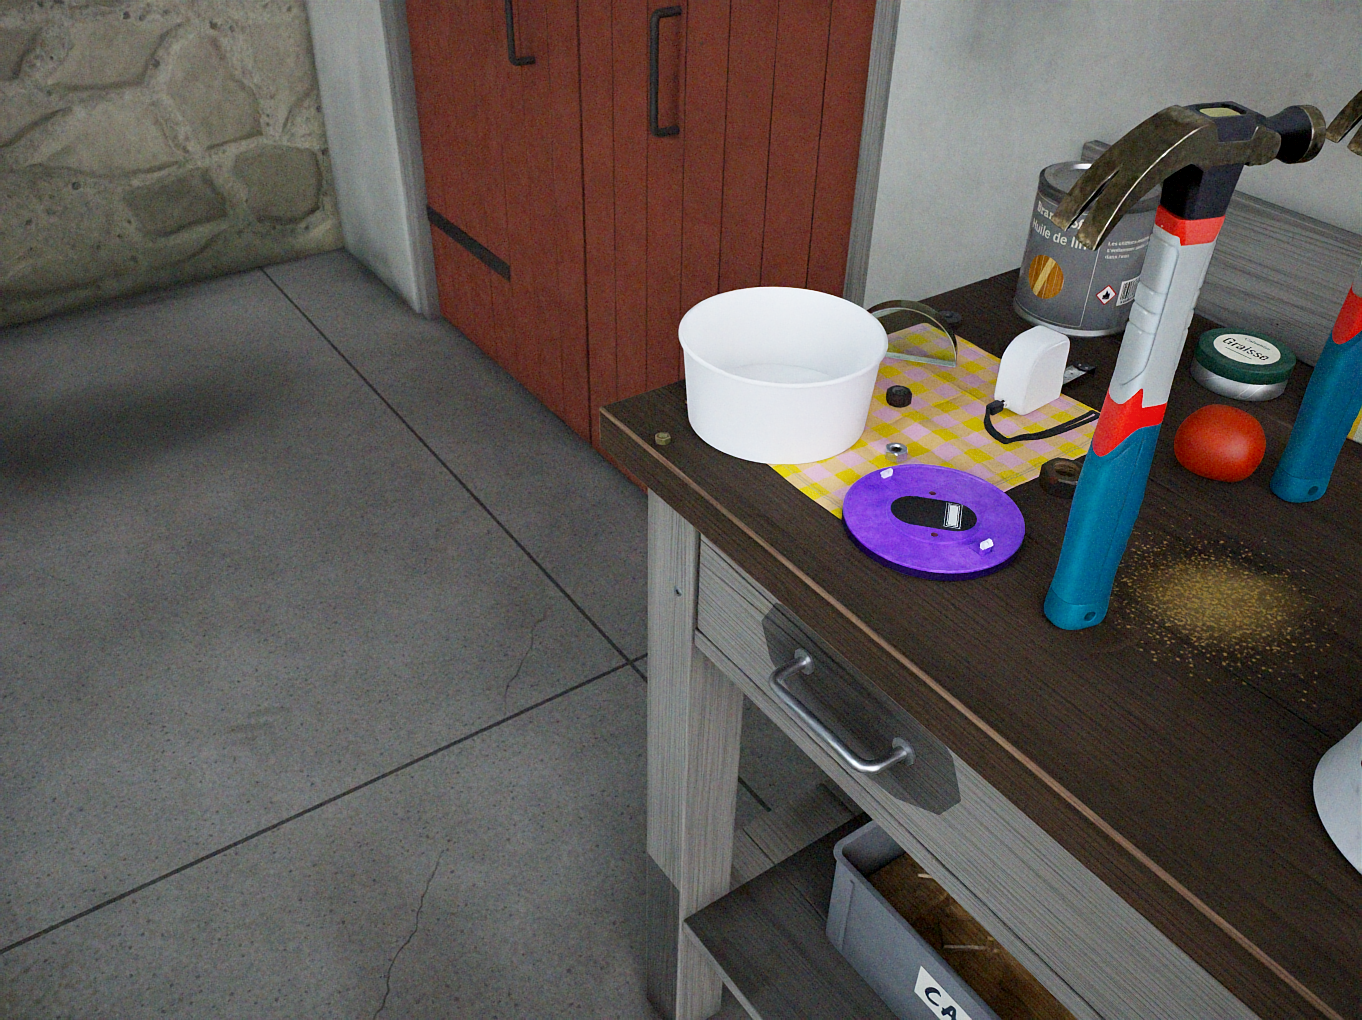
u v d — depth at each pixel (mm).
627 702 1906
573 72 2049
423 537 2250
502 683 1936
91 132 2804
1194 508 867
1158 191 1031
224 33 2866
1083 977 739
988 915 804
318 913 1575
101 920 1558
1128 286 1062
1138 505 697
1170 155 554
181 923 1558
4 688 1901
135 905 1578
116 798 1725
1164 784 651
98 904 1578
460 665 1968
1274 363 988
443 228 2769
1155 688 713
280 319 2969
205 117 2939
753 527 837
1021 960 789
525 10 2116
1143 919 675
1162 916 613
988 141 1293
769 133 1662
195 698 1893
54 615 2047
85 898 1585
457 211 2676
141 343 2853
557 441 2533
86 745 1807
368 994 1481
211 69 2890
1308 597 786
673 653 1075
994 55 1247
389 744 1822
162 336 2884
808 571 798
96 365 2762
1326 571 809
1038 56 1201
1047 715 693
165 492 2352
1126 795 644
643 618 2074
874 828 1219
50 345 2837
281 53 2968
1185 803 641
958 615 764
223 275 3168
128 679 1924
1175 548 827
